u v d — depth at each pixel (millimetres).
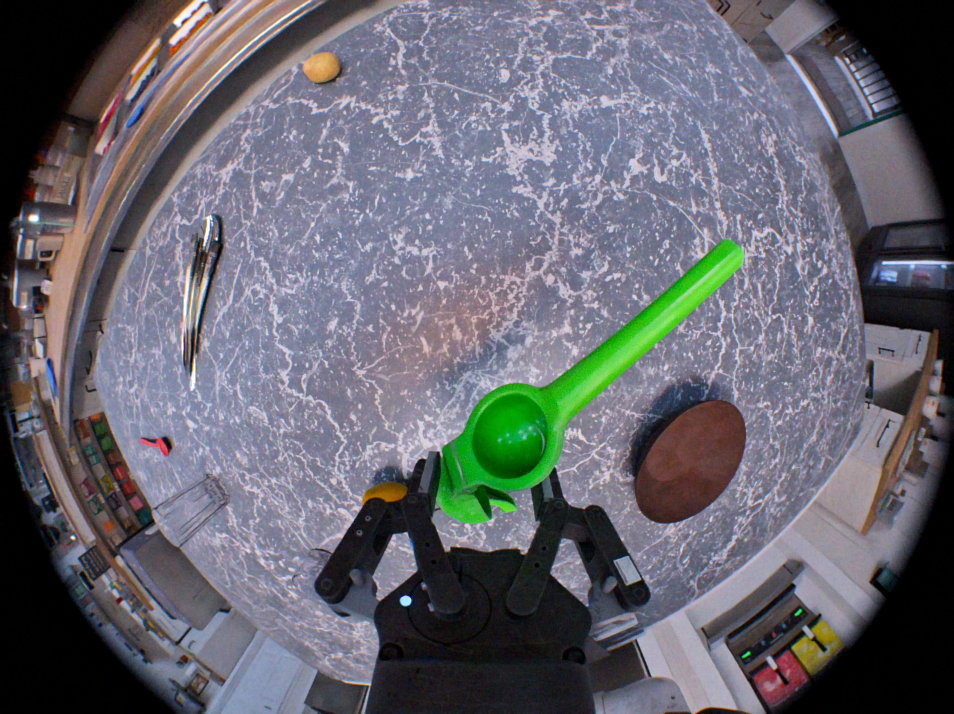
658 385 312
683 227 287
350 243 301
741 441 273
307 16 260
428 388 319
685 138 270
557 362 312
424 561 93
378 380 320
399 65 268
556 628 69
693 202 282
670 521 285
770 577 657
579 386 129
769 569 699
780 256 283
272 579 387
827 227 267
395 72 270
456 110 278
